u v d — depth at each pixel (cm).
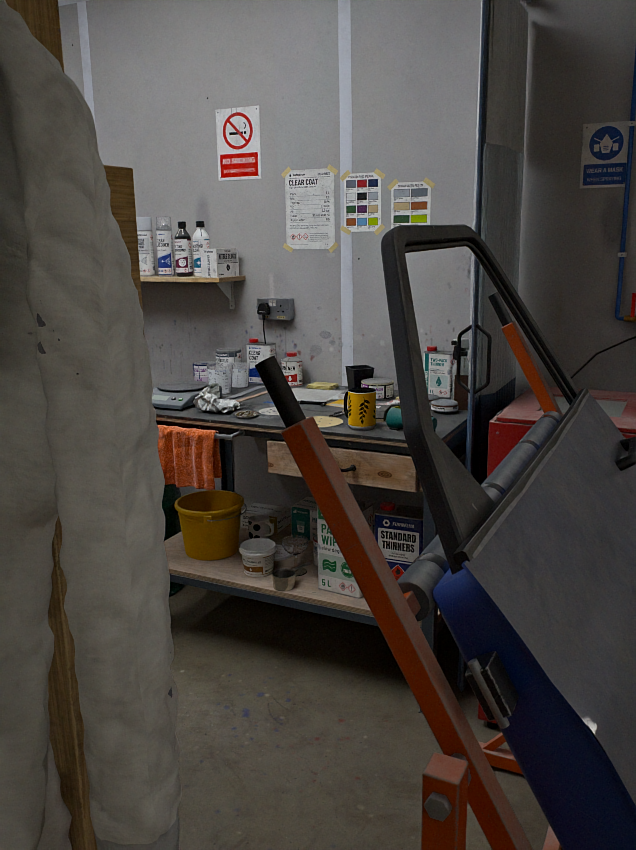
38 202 51.6
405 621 85.6
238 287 317.0
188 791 210.4
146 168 323.7
